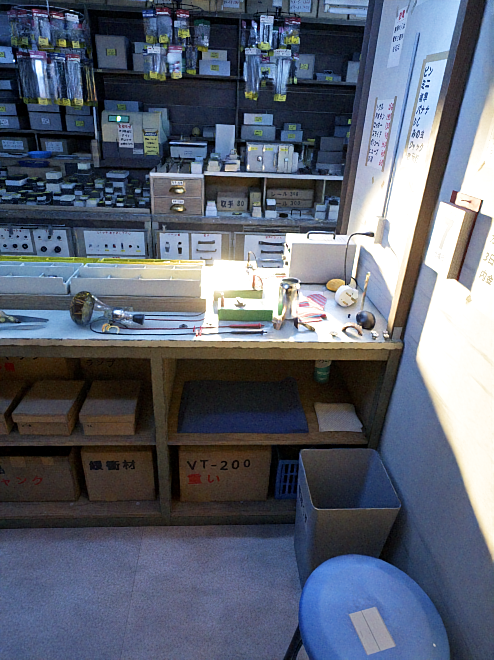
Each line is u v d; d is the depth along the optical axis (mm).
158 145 2941
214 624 1247
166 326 1240
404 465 1213
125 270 1364
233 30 3575
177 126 3894
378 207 1434
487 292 849
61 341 1154
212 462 1459
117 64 3380
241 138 3686
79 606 1276
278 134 3969
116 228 2635
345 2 2362
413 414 1162
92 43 3348
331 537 1186
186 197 2602
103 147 2931
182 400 1540
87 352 1179
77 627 1225
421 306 1125
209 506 1533
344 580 923
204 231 2661
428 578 1070
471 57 917
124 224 2635
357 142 1612
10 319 1211
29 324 1216
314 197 3008
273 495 1589
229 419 1454
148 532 1507
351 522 1155
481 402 867
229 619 1261
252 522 1547
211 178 2934
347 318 1341
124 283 1283
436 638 830
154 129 2899
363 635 826
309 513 1170
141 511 1502
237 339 1188
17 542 1452
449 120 964
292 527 1550
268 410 1506
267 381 1668
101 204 2614
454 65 914
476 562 876
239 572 1391
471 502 896
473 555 887
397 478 1258
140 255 2716
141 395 1509
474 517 885
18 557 1405
